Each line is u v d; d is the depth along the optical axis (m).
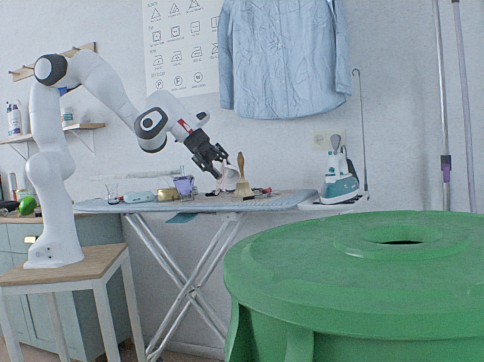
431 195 1.574
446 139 1.395
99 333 2.000
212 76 1.827
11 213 2.075
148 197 1.593
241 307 0.675
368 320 0.493
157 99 1.259
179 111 1.270
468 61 1.425
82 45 2.088
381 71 1.556
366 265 0.669
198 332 2.131
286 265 0.706
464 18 1.397
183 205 1.414
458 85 1.457
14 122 2.218
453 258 0.660
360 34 1.556
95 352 1.965
